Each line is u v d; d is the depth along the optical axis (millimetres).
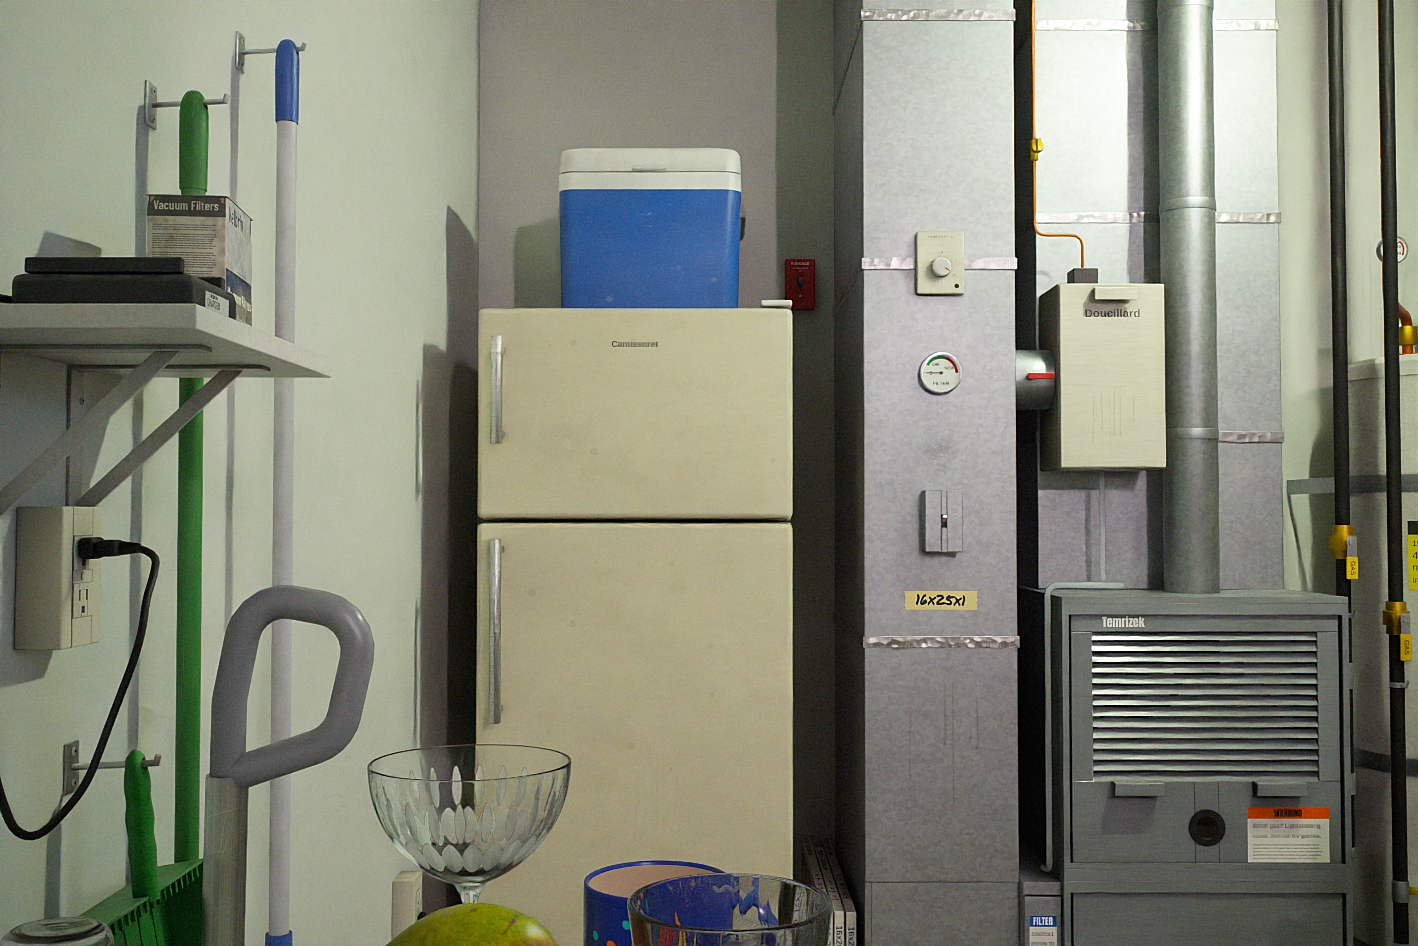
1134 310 2599
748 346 2565
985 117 2585
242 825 1089
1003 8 2592
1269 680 2501
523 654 2547
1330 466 3219
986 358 2569
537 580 2552
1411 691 2752
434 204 2727
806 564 3216
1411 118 3246
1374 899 2818
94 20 1228
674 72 3257
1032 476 2793
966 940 2533
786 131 3251
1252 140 2773
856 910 2689
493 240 3245
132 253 1309
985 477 2562
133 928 1225
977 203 2579
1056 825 2538
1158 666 2507
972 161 2582
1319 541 3213
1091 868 2483
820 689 3206
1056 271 2765
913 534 2559
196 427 1329
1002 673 2549
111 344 1036
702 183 2703
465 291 3069
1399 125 3246
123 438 1289
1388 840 2787
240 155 1608
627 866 774
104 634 1249
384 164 2312
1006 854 2538
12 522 1085
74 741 1186
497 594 2492
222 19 1549
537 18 3263
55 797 1156
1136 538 2746
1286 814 2489
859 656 2637
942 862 2538
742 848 2533
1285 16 3256
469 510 3122
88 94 1217
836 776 3126
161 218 1171
